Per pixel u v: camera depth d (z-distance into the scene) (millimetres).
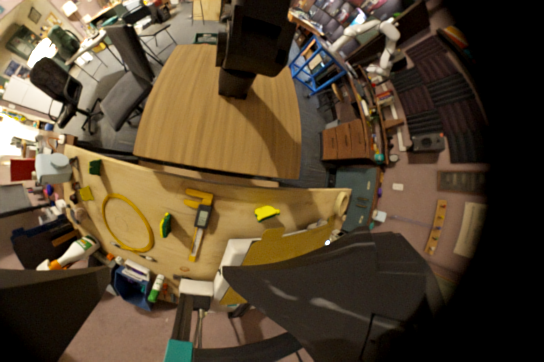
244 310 107
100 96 1019
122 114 549
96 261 149
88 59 975
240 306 116
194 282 167
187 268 193
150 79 521
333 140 791
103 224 190
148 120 174
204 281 175
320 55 787
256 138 177
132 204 198
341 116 924
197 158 173
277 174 175
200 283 166
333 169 974
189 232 201
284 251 105
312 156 1051
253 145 176
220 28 1164
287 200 211
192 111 177
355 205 444
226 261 153
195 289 143
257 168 174
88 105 1004
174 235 200
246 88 149
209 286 158
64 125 507
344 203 204
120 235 192
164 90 178
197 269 193
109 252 182
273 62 68
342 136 650
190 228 202
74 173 194
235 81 132
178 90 179
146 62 404
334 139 774
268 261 104
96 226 187
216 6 814
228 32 55
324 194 215
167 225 176
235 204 208
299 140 180
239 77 122
